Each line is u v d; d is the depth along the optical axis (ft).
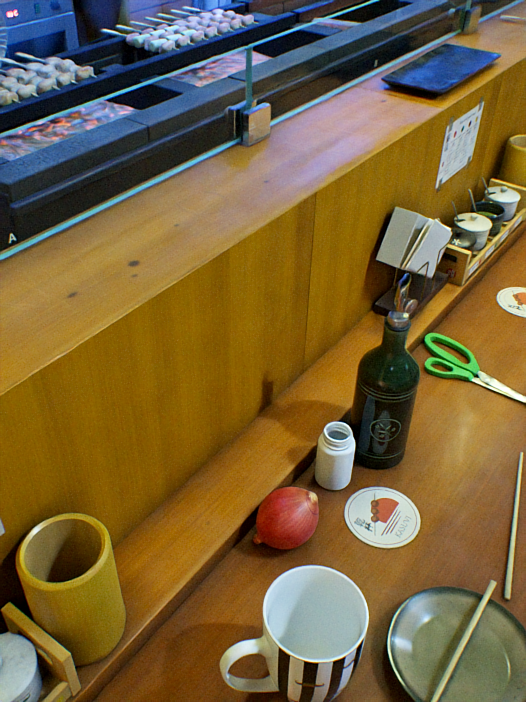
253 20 4.191
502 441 3.236
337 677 2.067
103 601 2.132
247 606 2.559
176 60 3.679
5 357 1.979
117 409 2.310
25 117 3.062
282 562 2.708
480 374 3.578
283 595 2.251
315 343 3.425
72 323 2.110
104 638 2.227
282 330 3.076
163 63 3.611
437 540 2.800
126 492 2.552
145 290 2.255
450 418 3.349
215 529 2.712
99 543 2.210
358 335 3.696
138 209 2.686
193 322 2.477
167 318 2.341
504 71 4.137
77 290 2.248
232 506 2.800
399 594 2.609
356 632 2.213
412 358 2.840
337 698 2.305
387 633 2.418
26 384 1.923
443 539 2.805
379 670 2.381
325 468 2.917
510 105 4.485
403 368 2.786
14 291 2.237
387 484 3.022
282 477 2.923
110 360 2.181
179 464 2.792
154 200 2.747
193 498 2.828
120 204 2.716
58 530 2.208
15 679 2.030
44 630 2.157
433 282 3.925
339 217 3.101
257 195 2.797
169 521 2.737
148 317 2.254
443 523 2.866
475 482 3.040
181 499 2.823
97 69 3.782
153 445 2.578
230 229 2.577
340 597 2.255
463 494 2.987
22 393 1.924
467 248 4.050
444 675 2.287
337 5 4.705
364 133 3.325
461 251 3.970
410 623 2.469
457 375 3.562
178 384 2.555
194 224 2.602
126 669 2.369
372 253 3.571
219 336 2.660
